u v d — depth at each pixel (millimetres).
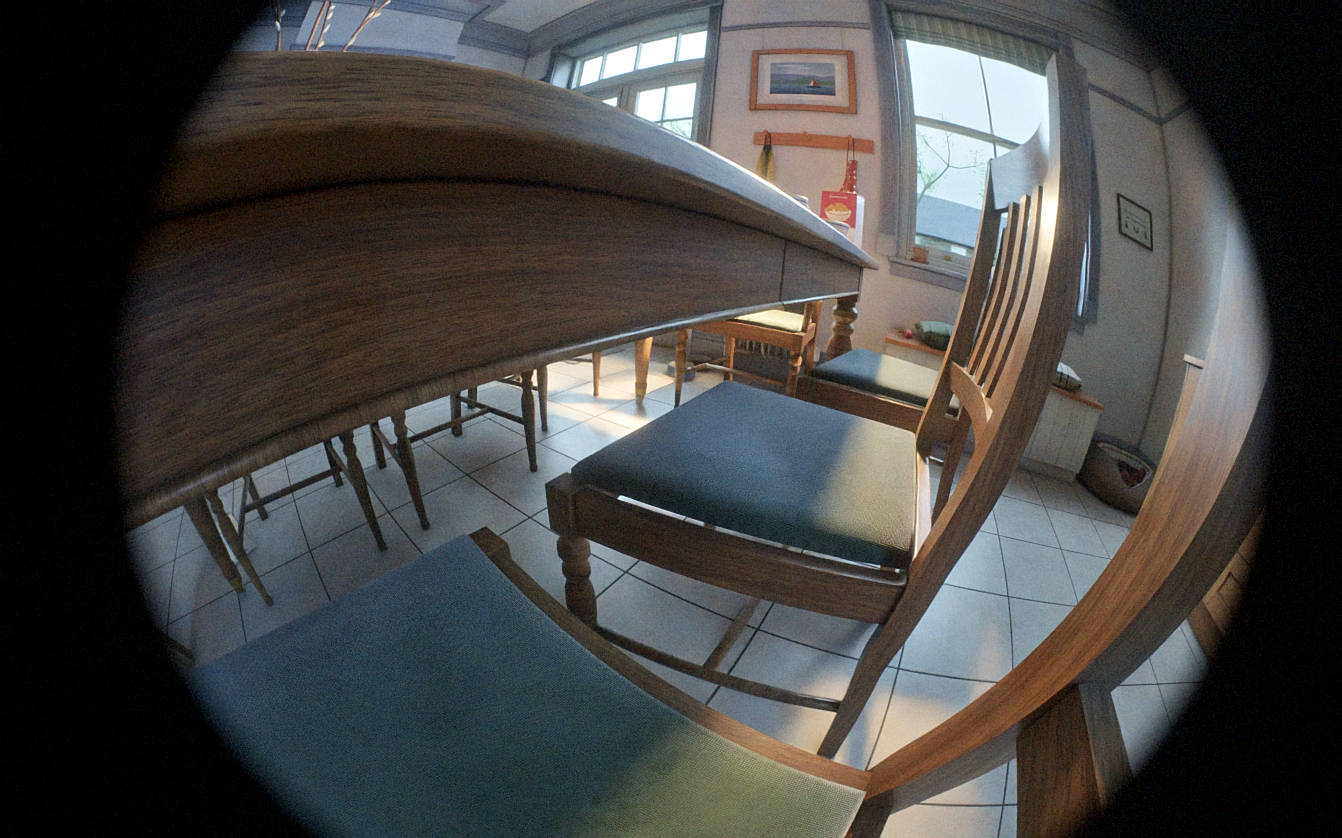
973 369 473
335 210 86
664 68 2350
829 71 1695
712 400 672
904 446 560
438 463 1225
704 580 410
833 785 128
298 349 89
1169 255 788
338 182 81
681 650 695
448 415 1597
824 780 135
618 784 124
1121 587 55
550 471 1293
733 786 129
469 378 167
